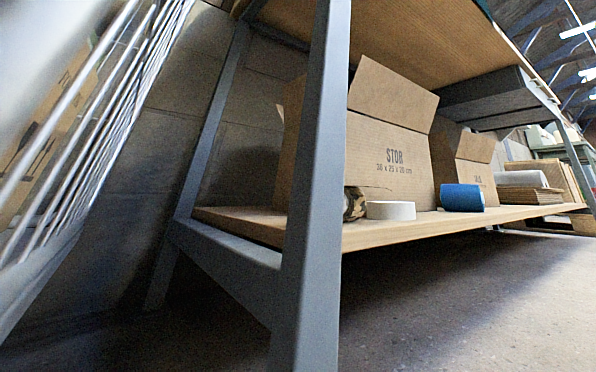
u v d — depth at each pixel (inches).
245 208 23.90
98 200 22.25
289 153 23.09
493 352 15.65
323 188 8.33
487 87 51.19
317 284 7.08
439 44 42.69
